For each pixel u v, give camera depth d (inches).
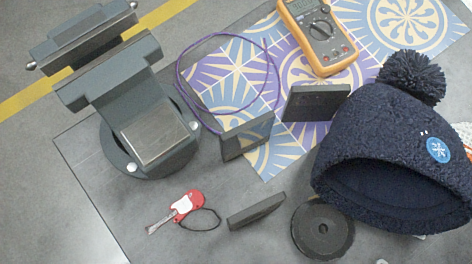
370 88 23.97
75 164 27.45
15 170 63.26
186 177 27.20
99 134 27.53
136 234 26.10
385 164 27.23
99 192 26.90
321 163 22.15
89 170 27.33
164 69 29.57
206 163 27.49
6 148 64.30
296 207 26.63
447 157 20.38
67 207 61.60
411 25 30.55
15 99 66.74
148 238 26.03
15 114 65.99
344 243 25.06
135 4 27.71
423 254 25.79
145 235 26.08
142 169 23.01
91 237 60.31
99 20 22.43
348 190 25.69
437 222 23.59
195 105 28.74
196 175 27.24
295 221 25.46
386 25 30.55
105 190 26.94
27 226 60.76
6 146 64.40
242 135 23.19
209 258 25.67
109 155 26.97
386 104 22.15
